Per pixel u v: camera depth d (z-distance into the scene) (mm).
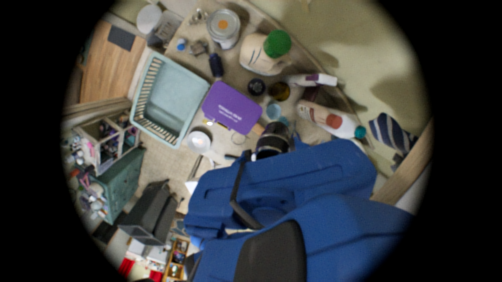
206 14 343
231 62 449
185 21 360
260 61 297
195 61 431
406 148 154
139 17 588
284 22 305
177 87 459
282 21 306
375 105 321
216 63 411
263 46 246
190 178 841
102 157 912
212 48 419
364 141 622
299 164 112
